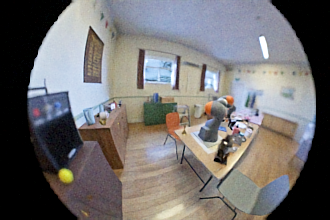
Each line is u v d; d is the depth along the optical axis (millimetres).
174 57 2604
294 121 938
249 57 2151
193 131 998
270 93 1913
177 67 2633
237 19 811
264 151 1044
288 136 1065
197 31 1658
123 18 1052
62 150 162
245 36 1200
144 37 1968
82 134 577
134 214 358
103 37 923
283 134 1279
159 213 417
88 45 587
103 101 1373
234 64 3382
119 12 839
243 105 3248
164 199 587
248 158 1031
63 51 251
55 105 161
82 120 666
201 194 630
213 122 723
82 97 685
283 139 1125
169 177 906
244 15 626
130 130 2080
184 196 627
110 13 762
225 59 3164
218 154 515
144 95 2552
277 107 1653
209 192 637
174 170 1032
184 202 551
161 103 2427
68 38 244
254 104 2682
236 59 2780
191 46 2624
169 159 1256
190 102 3461
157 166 1088
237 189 371
